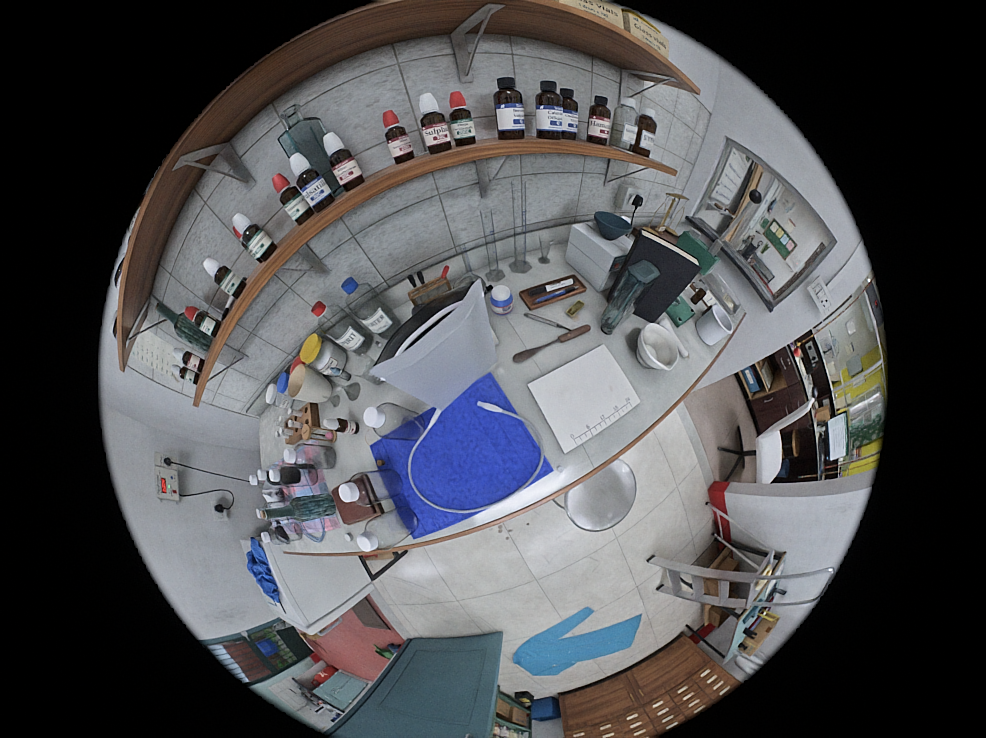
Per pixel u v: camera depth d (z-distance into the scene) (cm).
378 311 37.1
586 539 87.7
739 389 96.9
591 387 35.1
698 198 30.3
